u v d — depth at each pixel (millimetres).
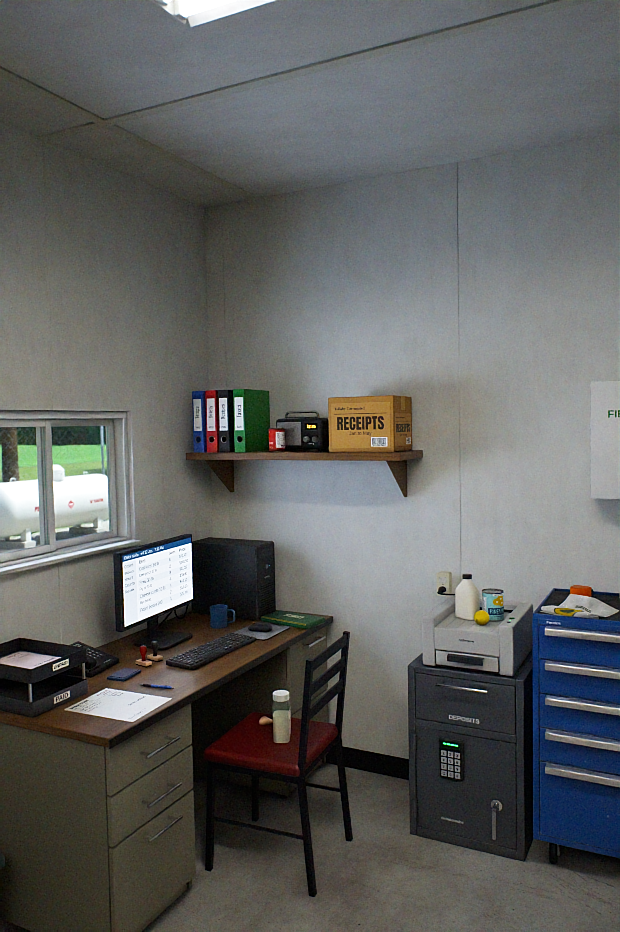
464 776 2932
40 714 2431
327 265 3562
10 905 2500
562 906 2579
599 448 2912
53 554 2995
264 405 3673
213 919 2547
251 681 3374
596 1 2026
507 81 2493
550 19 2113
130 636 3326
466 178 3240
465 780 2931
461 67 2388
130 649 3130
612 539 3051
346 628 3621
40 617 2905
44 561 2884
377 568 3530
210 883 2748
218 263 3839
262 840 3026
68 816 2354
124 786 2324
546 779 2741
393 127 2862
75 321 3060
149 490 3484
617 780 2597
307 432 3463
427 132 2918
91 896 2328
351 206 3489
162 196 3556
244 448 3489
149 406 3480
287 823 3152
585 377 3064
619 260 2982
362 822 3148
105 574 3226
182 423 3707
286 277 3665
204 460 3876
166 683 2705
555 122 2845
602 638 2593
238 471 3853
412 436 3416
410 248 3371
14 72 2363
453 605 3190
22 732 2428
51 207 2942
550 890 2668
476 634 2885
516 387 3192
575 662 2673
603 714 2638
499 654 2850
